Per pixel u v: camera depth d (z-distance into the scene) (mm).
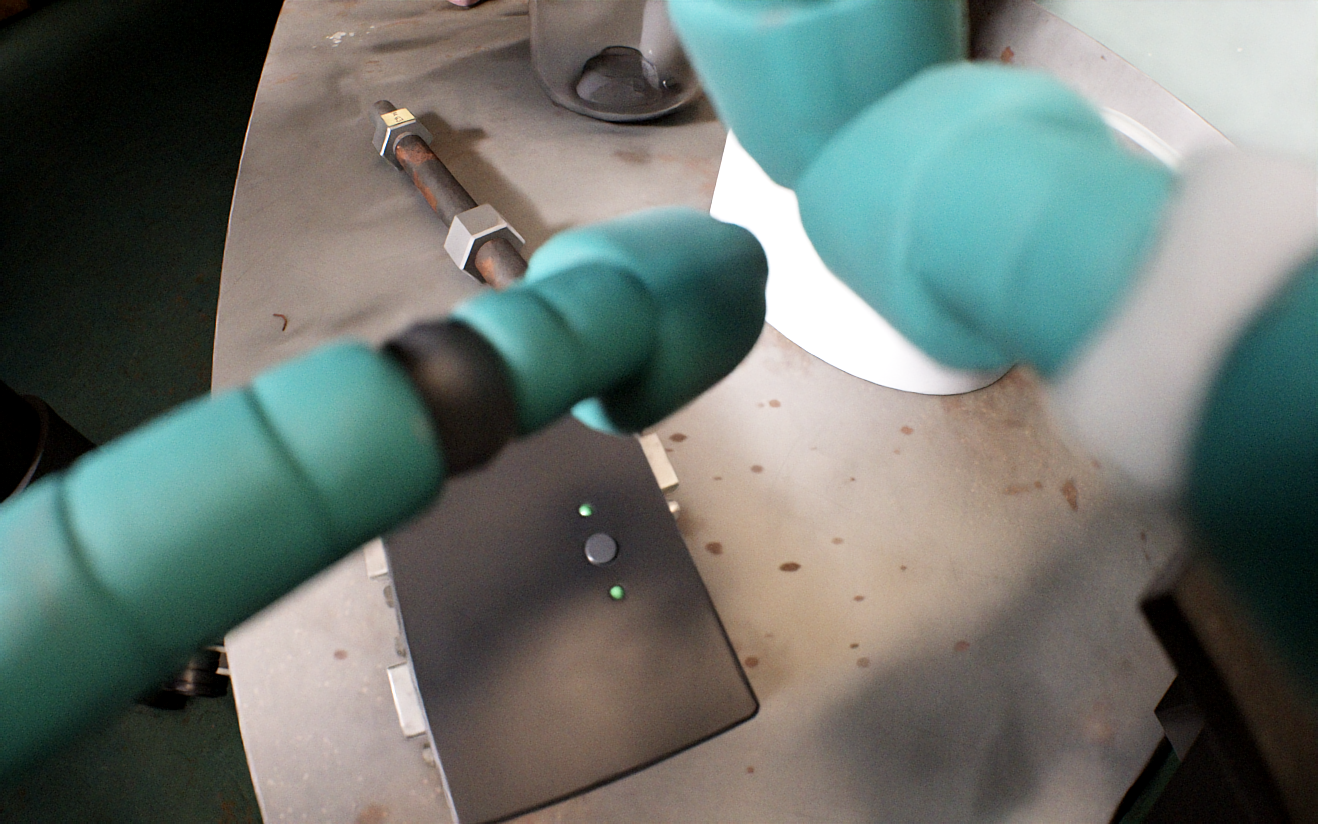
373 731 103
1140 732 123
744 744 115
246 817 633
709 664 102
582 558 110
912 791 112
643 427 56
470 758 85
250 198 193
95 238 1261
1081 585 150
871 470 163
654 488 122
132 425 963
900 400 180
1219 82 276
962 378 176
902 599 141
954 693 127
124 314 1123
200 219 1362
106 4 2888
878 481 161
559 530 113
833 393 177
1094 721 125
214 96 1817
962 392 186
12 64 2182
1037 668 133
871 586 142
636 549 113
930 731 121
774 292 179
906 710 123
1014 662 133
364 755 100
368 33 303
